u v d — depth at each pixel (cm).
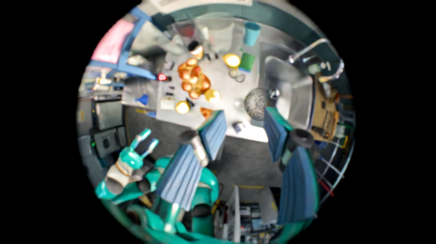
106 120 105.5
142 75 32.2
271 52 32.4
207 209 28.3
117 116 142.7
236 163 142.6
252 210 149.0
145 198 97.4
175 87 43.8
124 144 172.8
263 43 31.9
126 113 167.0
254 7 12.1
